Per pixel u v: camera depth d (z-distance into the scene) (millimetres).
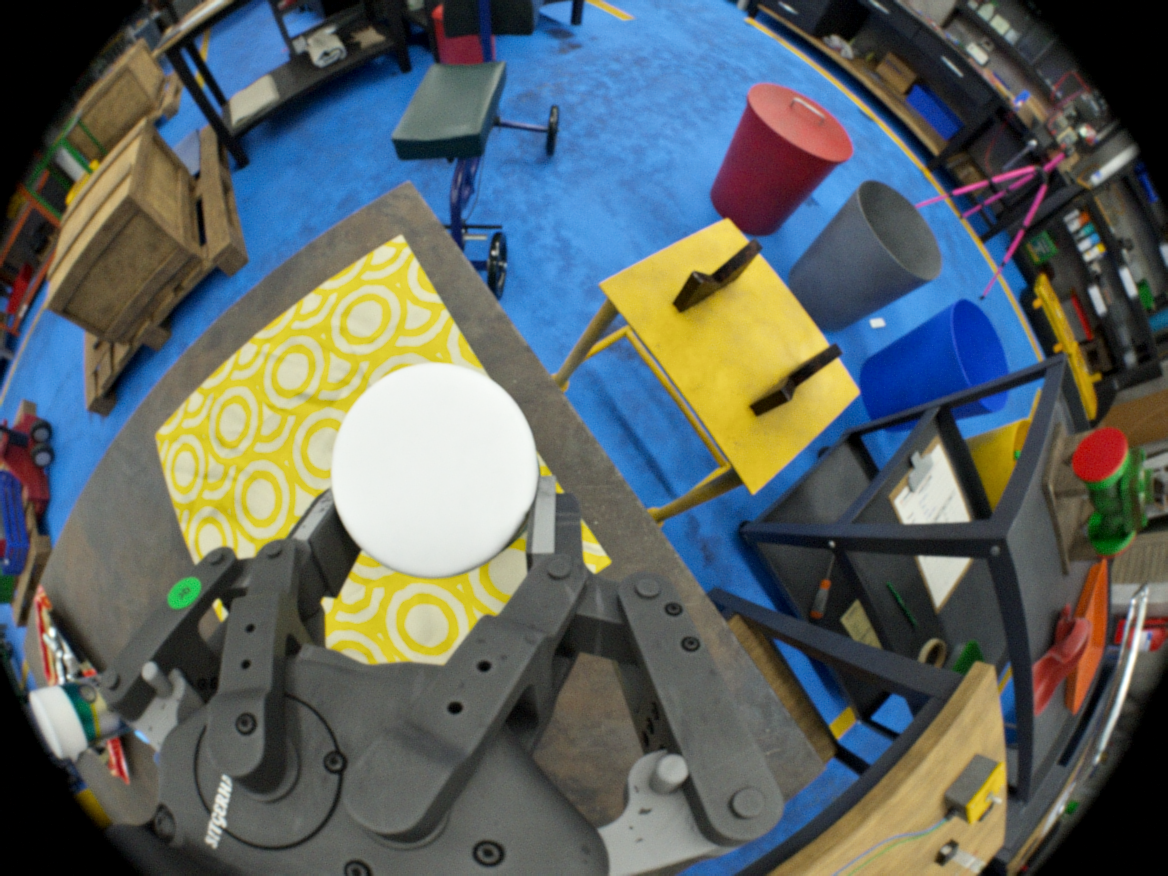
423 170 1225
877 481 662
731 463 607
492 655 62
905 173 1544
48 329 901
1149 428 891
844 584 988
